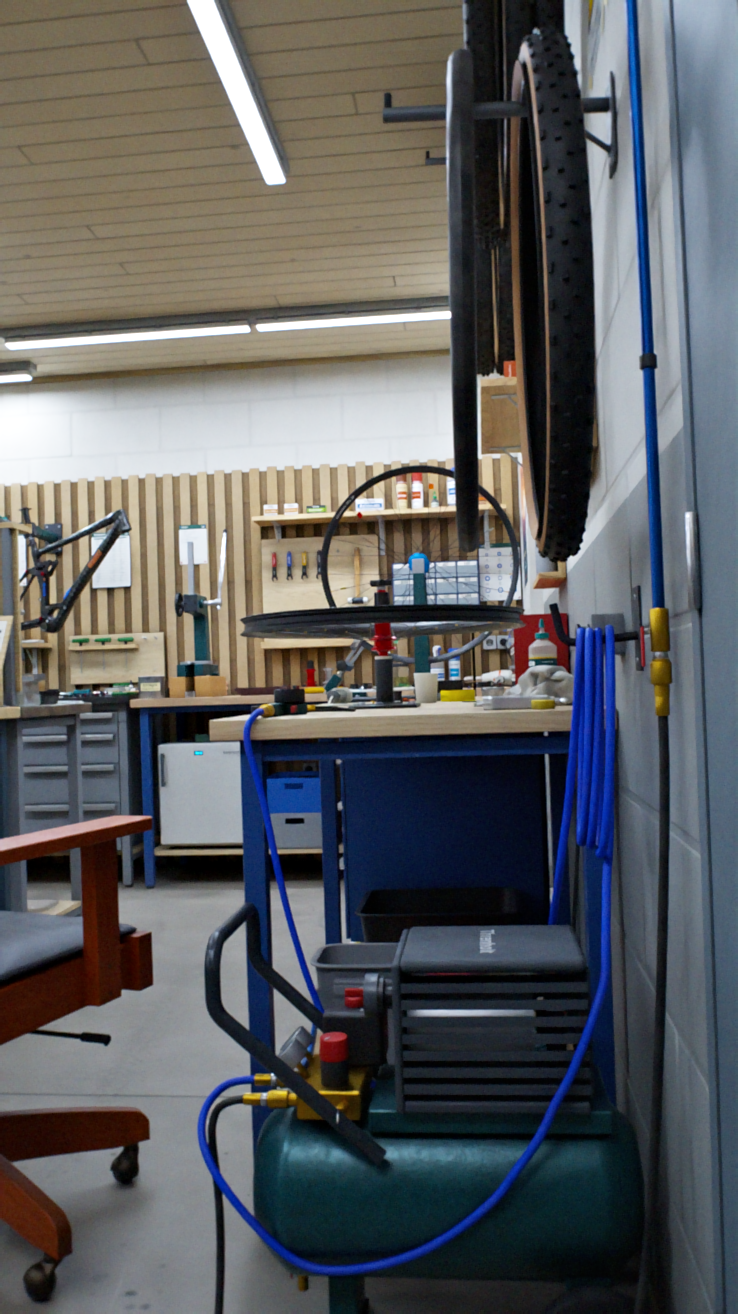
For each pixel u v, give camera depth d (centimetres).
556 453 131.4
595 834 145.8
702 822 110.8
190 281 456.8
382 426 566.7
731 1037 102.1
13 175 357.0
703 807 110.1
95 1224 184.8
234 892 487.2
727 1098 104.6
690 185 106.5
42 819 512.7
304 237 415.9
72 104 314.9
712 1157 110.8
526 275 188.3
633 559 153.9
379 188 376.5
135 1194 195.7
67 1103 240.7
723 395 96.3
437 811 312.7
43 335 505.1
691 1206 124.2
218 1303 141.5
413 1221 139.9
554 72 125.2
